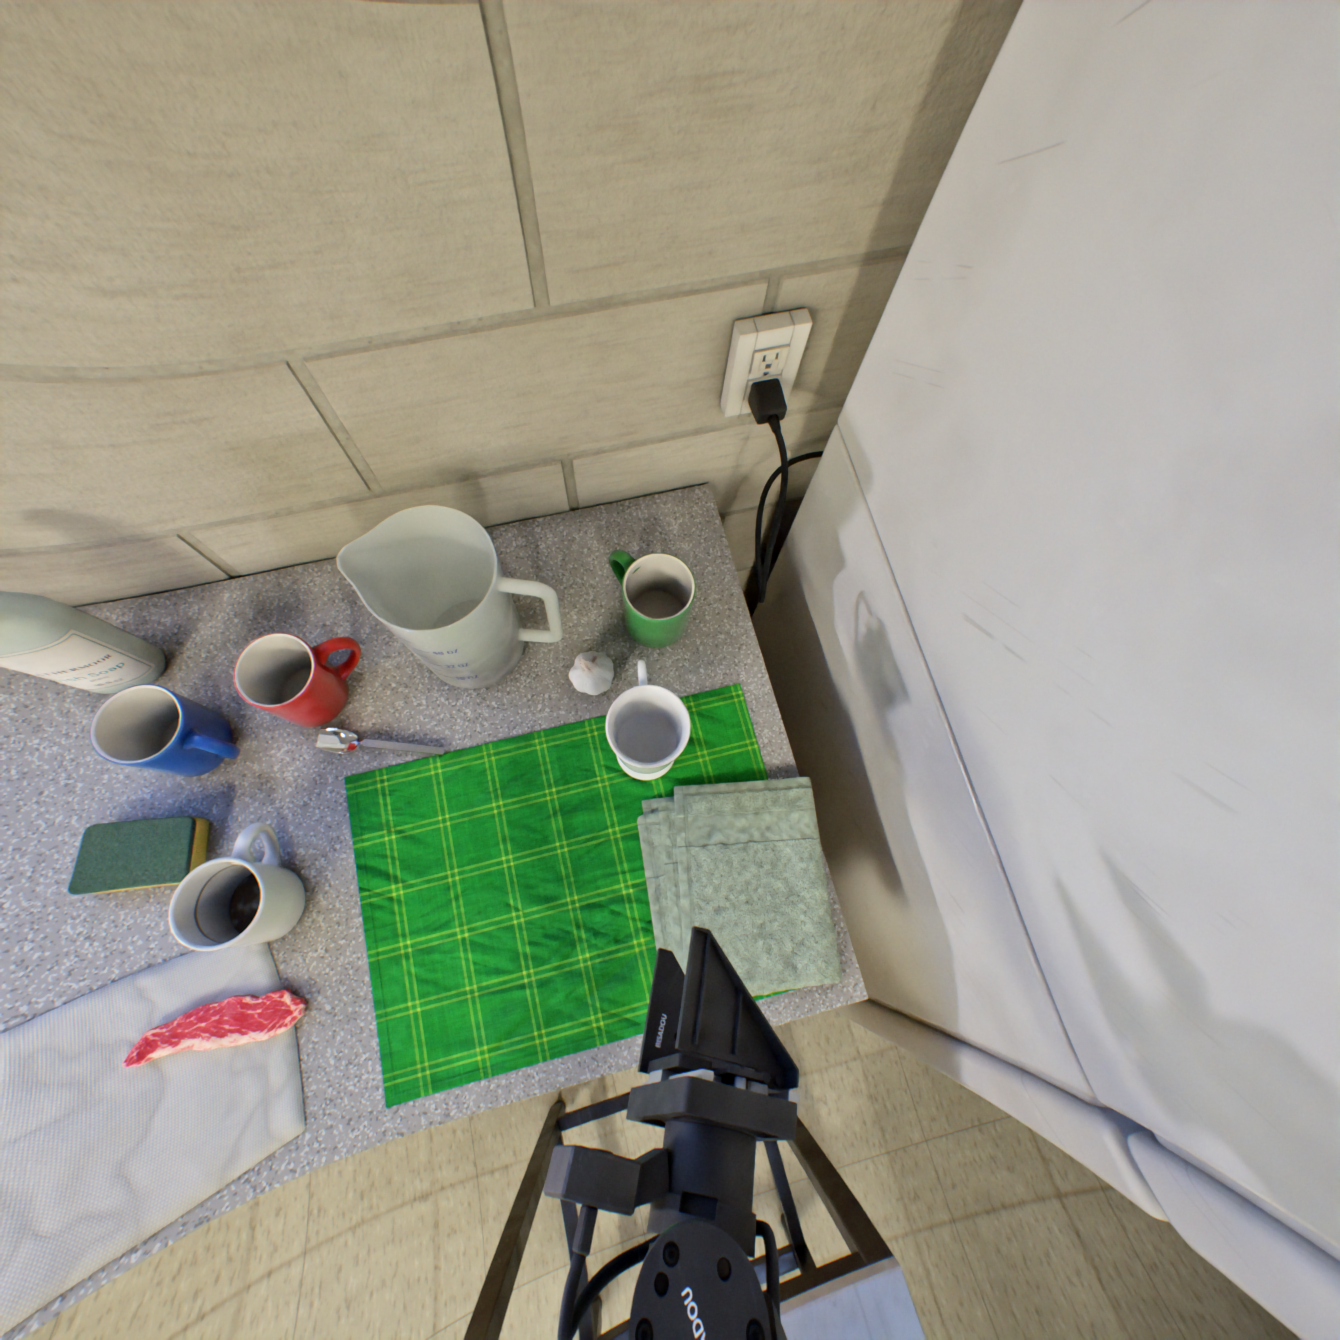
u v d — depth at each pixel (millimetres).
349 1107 685
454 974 722
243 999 698
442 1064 698
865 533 723
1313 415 306
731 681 827
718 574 866
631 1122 1487
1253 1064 417
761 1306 318
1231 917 393
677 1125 421
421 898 742
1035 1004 605
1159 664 393
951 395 526
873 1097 1519
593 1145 1472
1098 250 379
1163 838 420
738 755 800
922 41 478
